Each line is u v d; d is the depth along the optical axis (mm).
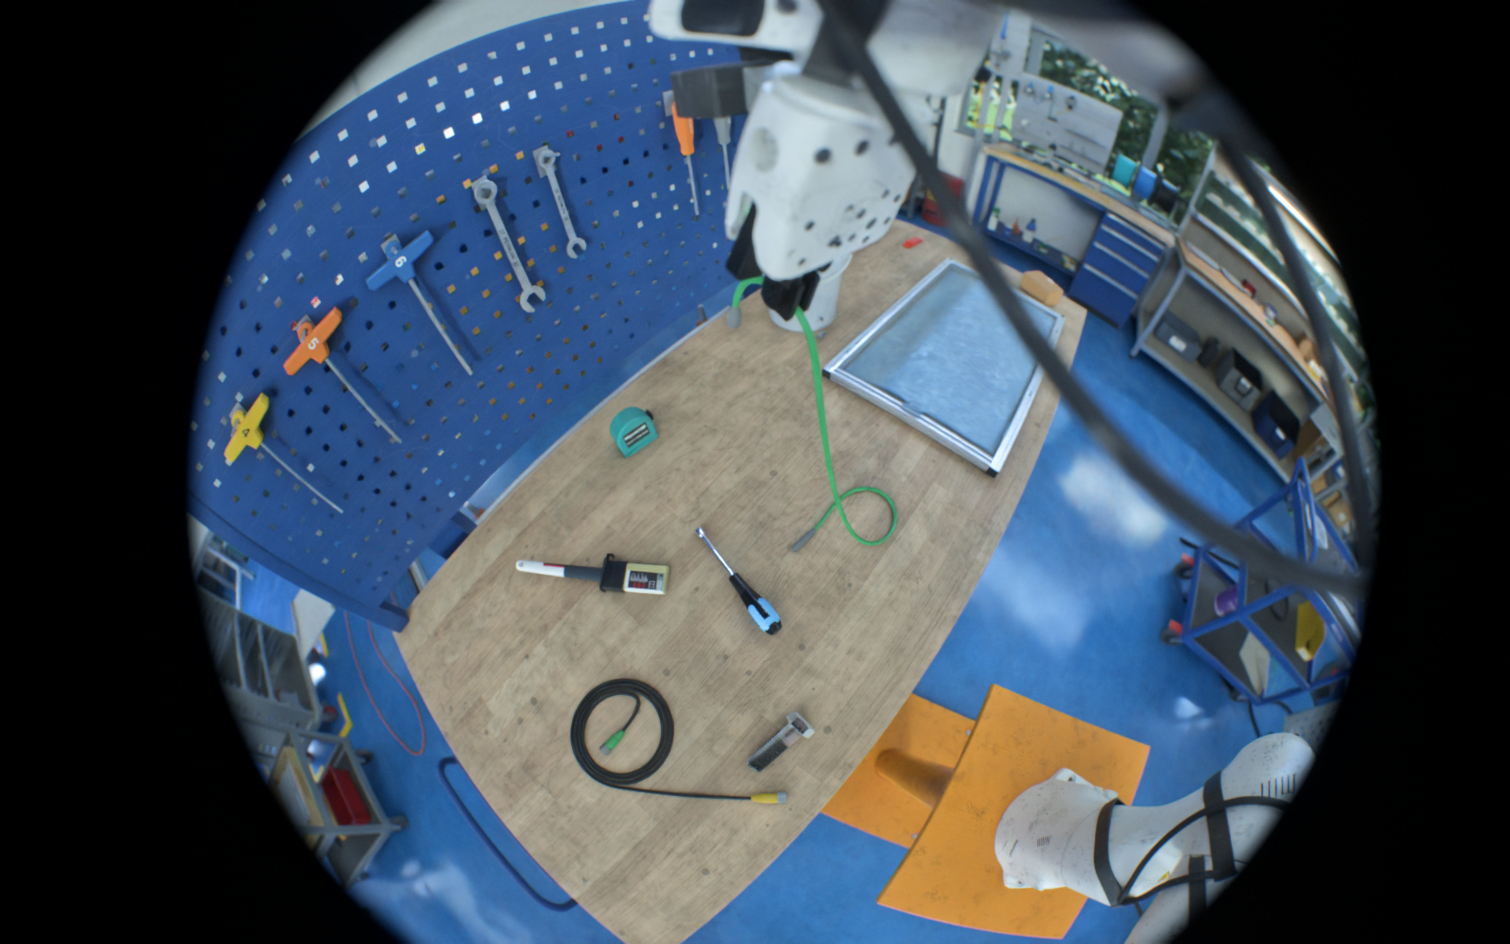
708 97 150
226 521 167
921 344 839
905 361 811
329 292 227
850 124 121
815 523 648
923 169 74
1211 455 1787
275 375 201
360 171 178
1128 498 1651
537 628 559
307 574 316
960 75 93
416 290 322
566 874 361
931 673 1326
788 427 743
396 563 473
